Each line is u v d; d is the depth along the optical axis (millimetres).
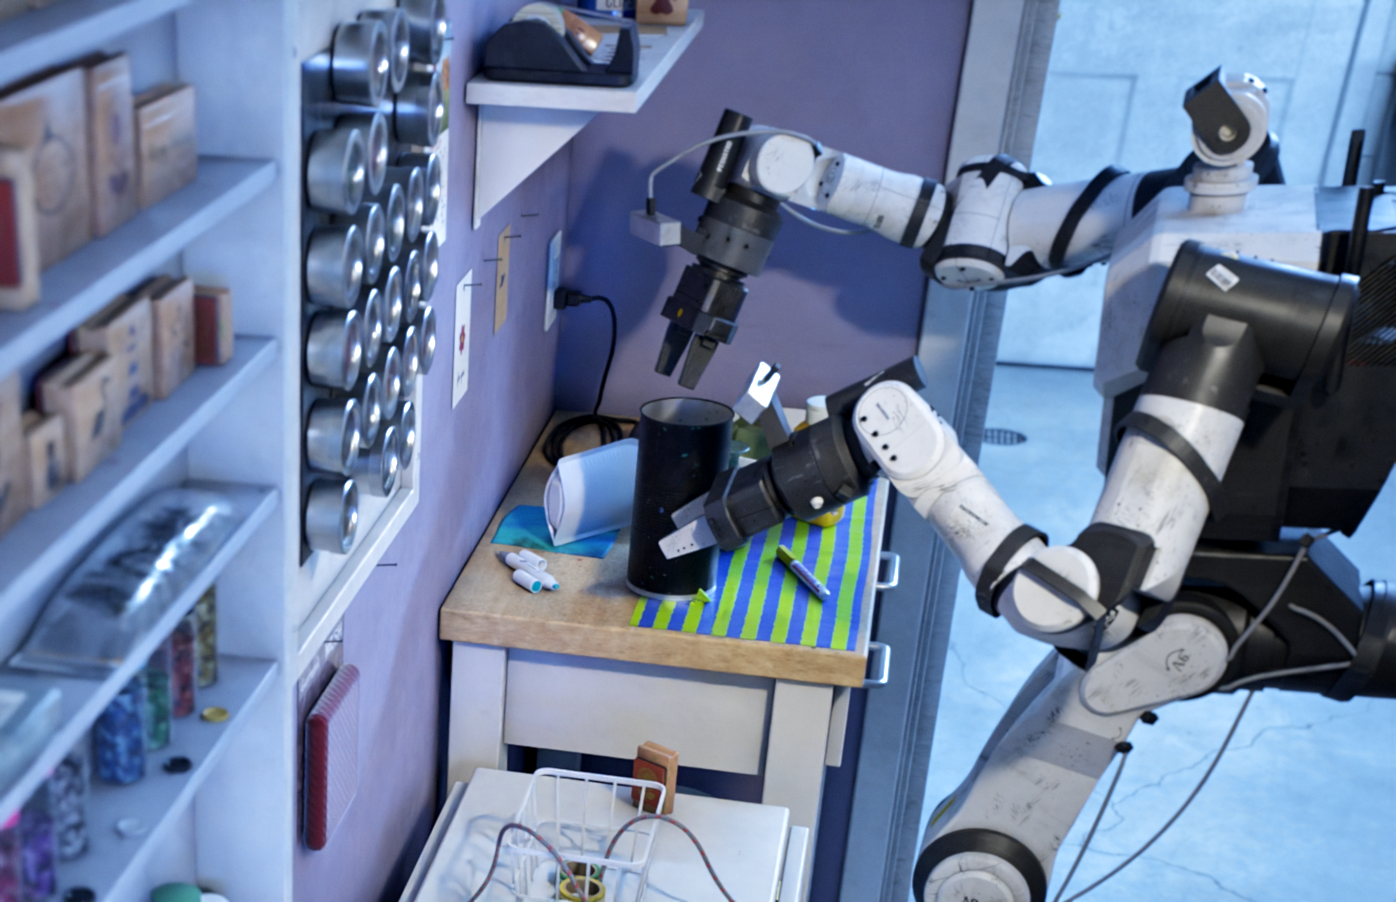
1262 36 5855
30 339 968
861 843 3177
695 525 2209
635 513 2375
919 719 3221
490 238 2376
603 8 2507
